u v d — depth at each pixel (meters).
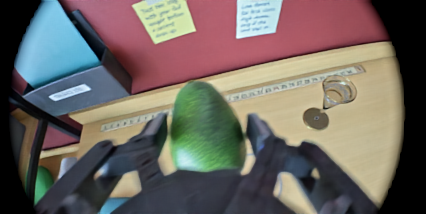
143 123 0.561
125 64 0.439
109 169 0.095
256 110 0.510
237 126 0.135
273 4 0.354
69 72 0.384
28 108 0.457
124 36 0.370
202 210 0.060
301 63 0.495
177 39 0.401
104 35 0.358
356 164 0.388
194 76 0.520
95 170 0.079
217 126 0.125
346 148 0.411
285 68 0.505
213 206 0.061
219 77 0.505
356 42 0.478
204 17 0.363
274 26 0.404
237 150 0.128
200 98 0.137
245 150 0.138
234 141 0.128
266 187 0.062
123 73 0.436
